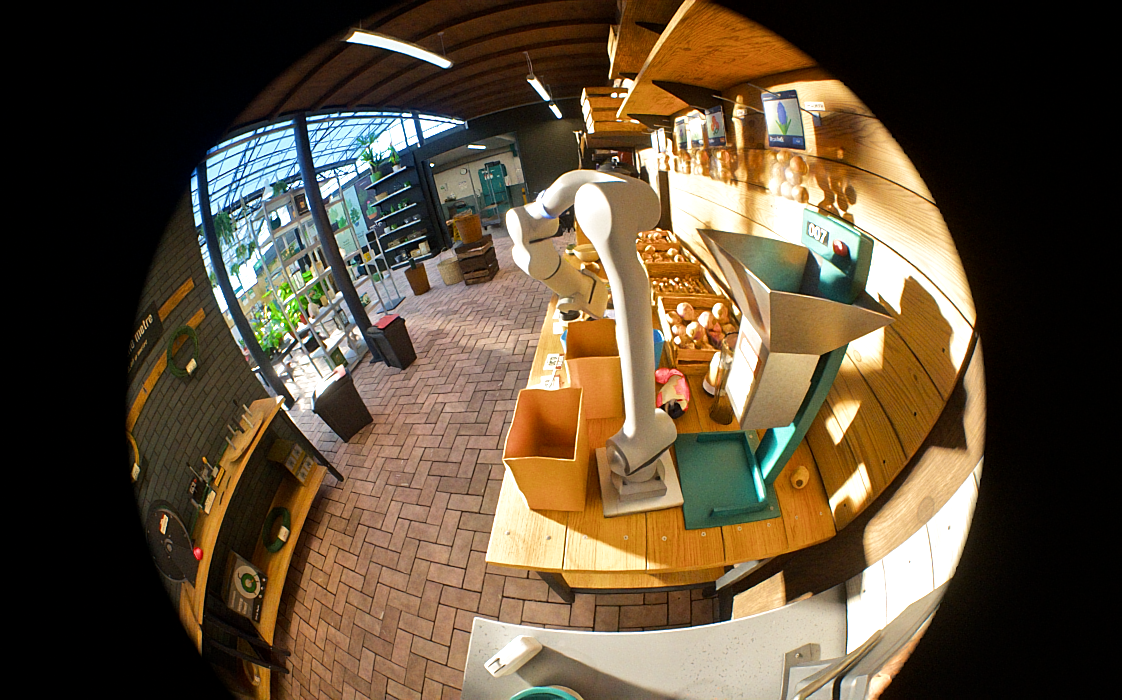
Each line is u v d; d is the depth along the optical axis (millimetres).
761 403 326
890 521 198
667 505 497
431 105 2390
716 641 313
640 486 505
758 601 628
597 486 566
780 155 250
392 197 5105
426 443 1885
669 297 887
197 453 741
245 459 901
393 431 2024
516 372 2257
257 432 1026
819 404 318
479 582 1206
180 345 541
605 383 614
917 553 97
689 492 513
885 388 237
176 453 521
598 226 257
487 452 1757
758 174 472
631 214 239
